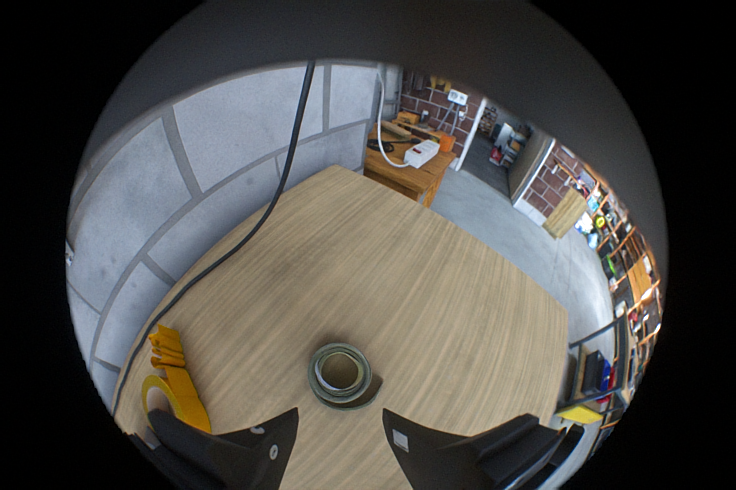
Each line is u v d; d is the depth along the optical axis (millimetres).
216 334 158
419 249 261
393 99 1951
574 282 1422
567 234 2056
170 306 154
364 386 148
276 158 267
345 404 143
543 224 1911
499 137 3192
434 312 209
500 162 3097
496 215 1821
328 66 207
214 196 205
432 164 557
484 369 169
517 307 221
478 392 153
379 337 187
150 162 89
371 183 340
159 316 140
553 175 1370
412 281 231
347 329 189
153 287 151
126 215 81
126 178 64
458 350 184
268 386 141
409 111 2041
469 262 259
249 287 199
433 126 2021
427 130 1866
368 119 396
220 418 103
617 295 1265
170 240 163
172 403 66
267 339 169
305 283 213
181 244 184
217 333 159
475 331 198
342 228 267
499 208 1926
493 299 226
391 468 100
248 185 250
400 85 1751
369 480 89
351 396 140
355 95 305
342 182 333
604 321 1071
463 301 221
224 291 190
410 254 254
